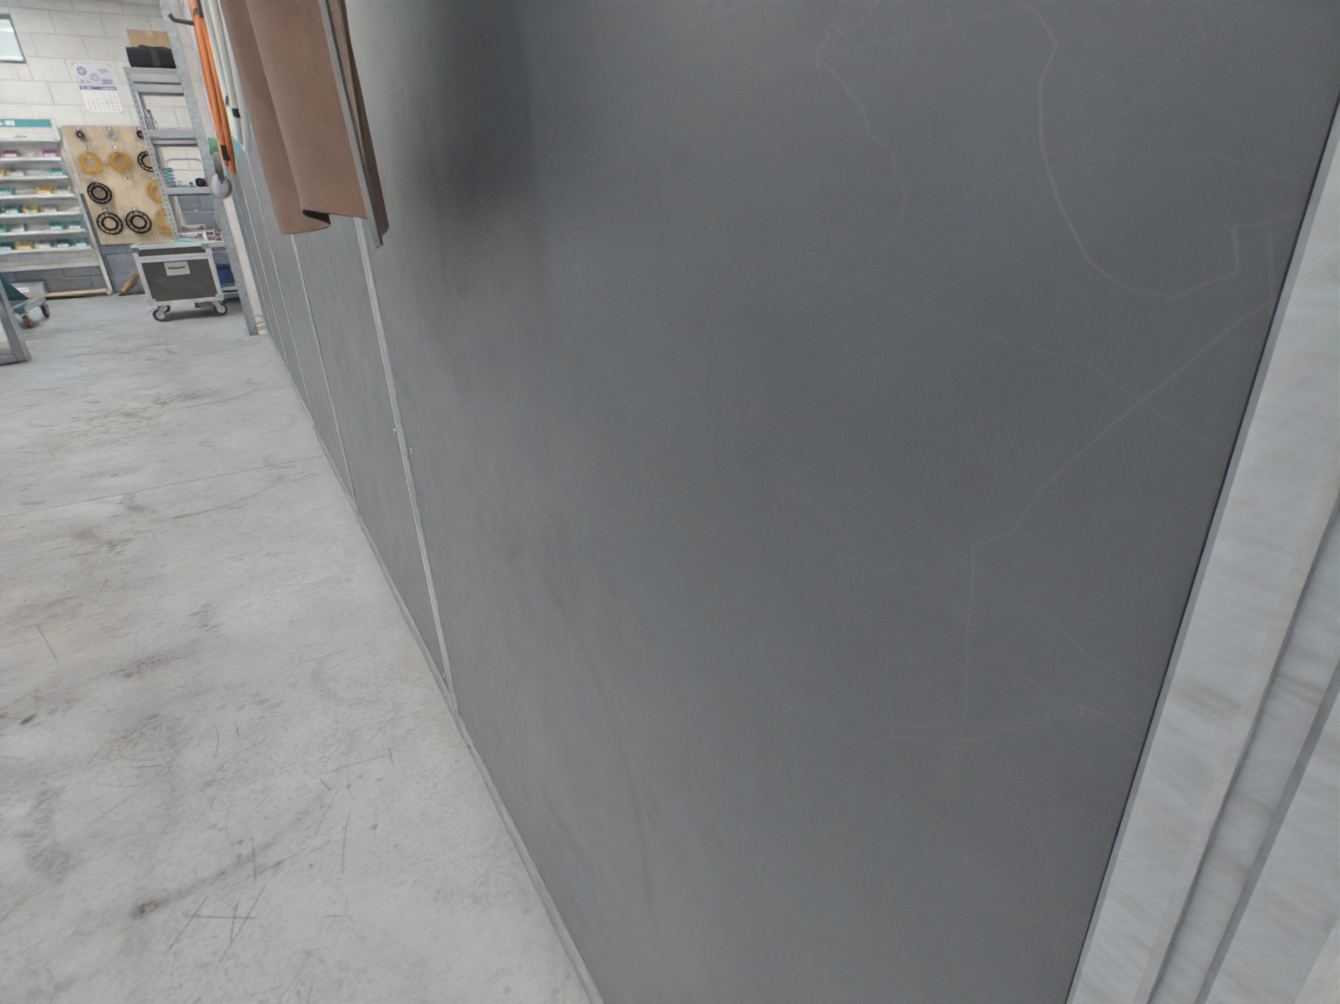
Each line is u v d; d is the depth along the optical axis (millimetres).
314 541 1836
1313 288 113
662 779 423
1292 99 112
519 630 644
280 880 916
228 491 2184
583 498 425
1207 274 128
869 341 201
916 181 175
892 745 234
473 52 406
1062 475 161
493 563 670
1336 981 153
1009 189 156
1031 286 156
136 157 7423
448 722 1180
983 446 177
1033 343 159
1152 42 127
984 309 168
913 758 227
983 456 178
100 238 7488
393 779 1069
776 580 270
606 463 383
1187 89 124
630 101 278
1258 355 124
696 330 276
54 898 905
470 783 1055
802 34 195
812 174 204
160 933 855
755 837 336
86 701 1268
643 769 448
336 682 1291
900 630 218
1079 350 151
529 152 372
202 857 953
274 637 1433
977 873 214
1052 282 152
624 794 494
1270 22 113
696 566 322
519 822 886
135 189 7503
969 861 216
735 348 257
